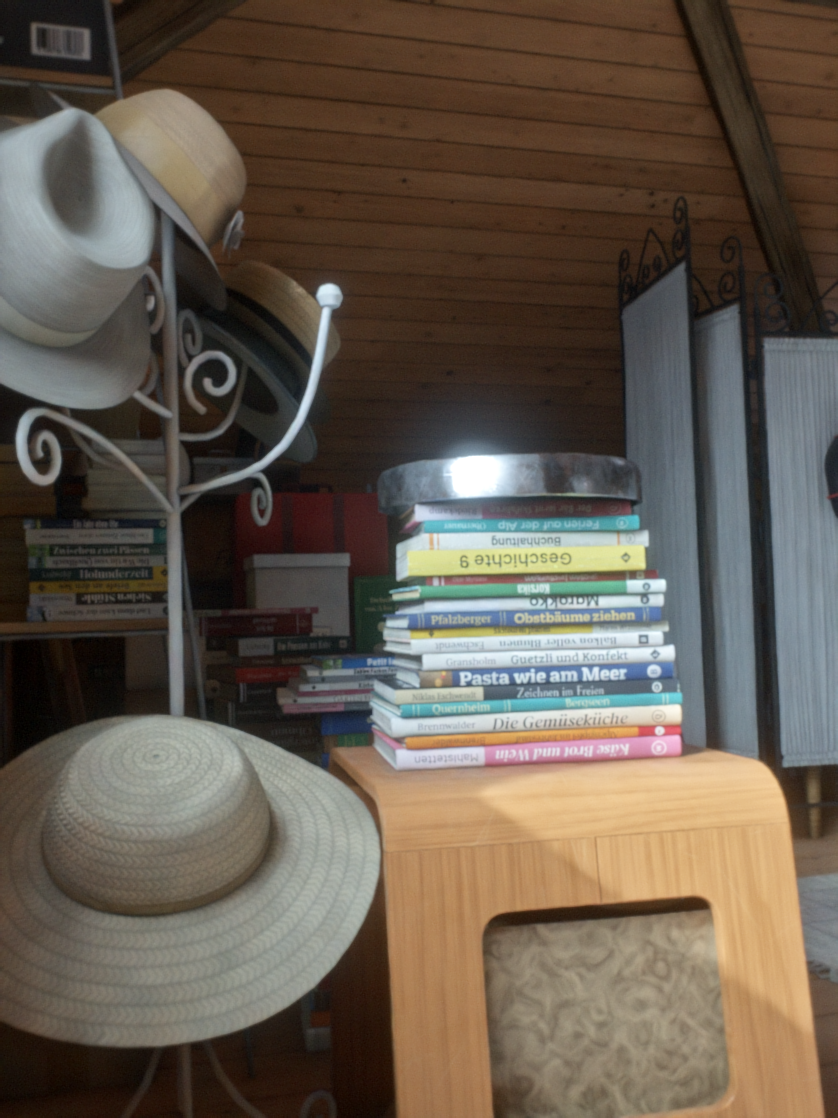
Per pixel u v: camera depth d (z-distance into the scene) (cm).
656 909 97.2
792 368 275.7
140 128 108.5
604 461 107.1
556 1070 92.7
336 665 152.1
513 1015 92.5
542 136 314.4
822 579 273.6
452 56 289.5
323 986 152.0
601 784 96.3
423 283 351.8
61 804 87.1
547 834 92.5
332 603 307.1
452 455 425.5
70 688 254.9
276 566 302.9
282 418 136.6
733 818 96.1
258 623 205.0
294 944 89.6
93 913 87.3
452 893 90.0
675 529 283.8
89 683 327.7
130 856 85.1
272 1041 155.7
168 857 85.7
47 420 189.1
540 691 105.3
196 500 340.2
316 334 131.2
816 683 272.7
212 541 346.5
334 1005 128.5
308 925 90.9
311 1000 156.2
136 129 108.5
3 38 143.0
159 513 159.2
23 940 85.7
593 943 93.9
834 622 274.0
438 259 344.8
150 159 107.7
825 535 275.7
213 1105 135.7
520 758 103.6
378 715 117.4
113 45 145.9
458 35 285.0
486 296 361.0
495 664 105.3
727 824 95.8
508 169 321.7
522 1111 92.1
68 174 92.2
